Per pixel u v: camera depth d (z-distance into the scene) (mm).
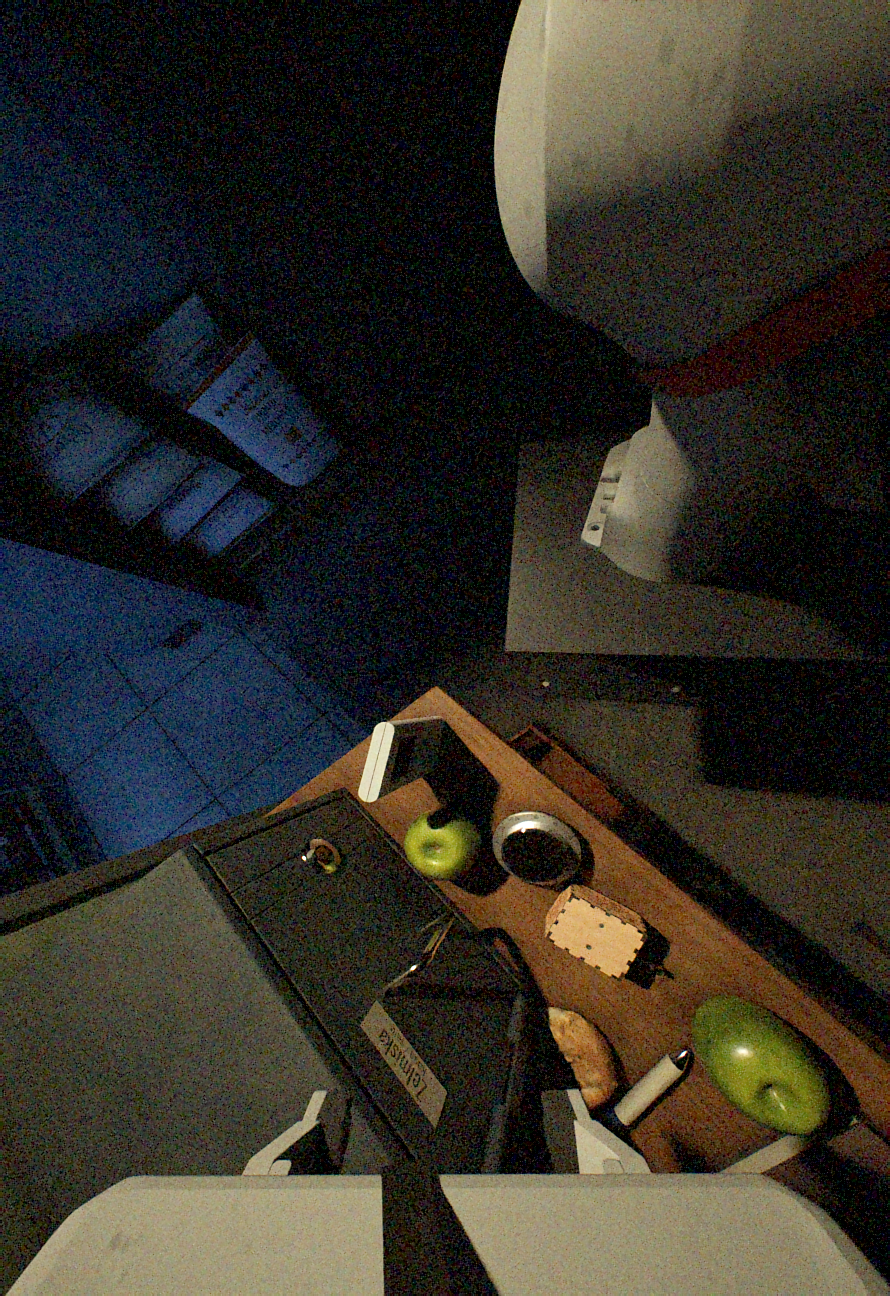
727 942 339
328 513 1620
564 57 101
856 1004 916
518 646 445
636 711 1168
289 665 1547
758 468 229
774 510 302
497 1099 260
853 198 108
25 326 1100
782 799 1030
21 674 1990
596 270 138
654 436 253
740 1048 281
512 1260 96
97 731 1765
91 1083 252
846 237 117
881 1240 267
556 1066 347
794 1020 318
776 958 409
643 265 133
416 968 274
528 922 385
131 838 1595
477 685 1319
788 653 371
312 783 479
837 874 971
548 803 401
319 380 1336
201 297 1261
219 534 1471
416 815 436
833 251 122
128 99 702
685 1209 107
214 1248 99
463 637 1367
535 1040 343
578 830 388
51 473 1045
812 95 94
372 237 1066
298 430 1342
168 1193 111
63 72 705
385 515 1560
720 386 174
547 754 1203
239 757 1527
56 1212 241
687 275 133
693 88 97
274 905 279
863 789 989
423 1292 85
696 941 345
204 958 247
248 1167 125
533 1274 93
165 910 262
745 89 95
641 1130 331
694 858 1058
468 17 854
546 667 1255
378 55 825
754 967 331
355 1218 105
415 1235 97
